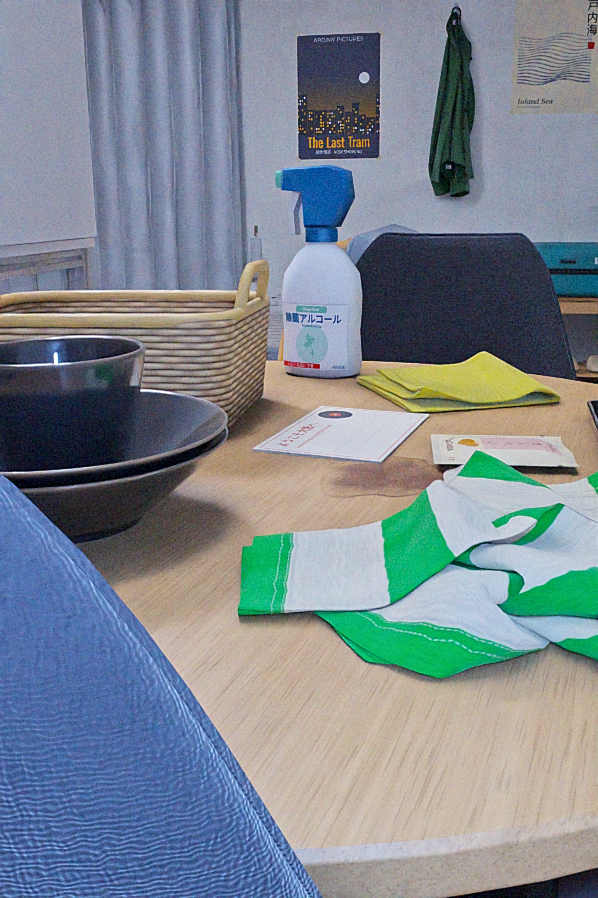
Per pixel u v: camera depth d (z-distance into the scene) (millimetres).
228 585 407
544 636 346
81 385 431
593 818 249
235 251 4189
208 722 188
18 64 1475
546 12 3821
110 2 3956
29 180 1536
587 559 368
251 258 4334
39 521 168
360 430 677
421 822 247
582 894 323
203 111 4032
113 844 181
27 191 1531
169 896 189
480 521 389
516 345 1212
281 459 609
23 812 175
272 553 425
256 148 4206
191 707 184
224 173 4164
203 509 510
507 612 347
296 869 207
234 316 644
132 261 4322
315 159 4174
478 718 298
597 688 315
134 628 177
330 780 266
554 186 4028
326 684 321
